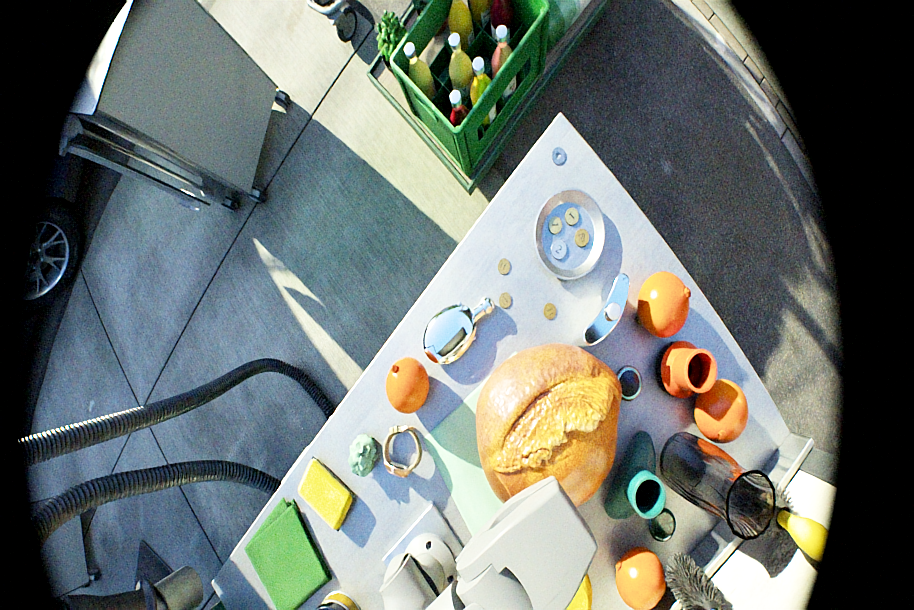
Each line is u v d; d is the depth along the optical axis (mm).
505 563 328
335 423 727
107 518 2110
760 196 1252
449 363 670
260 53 1737
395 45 1148
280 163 1725
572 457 504
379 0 1582
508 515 348
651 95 1338
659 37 1317
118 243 2009
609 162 1388
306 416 1728
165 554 1985
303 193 1697
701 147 1301
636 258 591
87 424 748
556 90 1423
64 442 676
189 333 1882
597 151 1397
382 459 706
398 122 1580
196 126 1292
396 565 574
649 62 1333
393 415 698
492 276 647
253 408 1797
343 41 1580
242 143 1530
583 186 607
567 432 499
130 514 2048
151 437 1976
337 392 1687
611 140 1382
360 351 1654
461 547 669
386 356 698
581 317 615
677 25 1296
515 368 547
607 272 603
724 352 562
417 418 687
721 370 564
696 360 548
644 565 541
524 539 324
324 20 1649
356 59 1617
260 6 1732
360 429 715
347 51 1626
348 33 1583
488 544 333
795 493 466
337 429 726
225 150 1457
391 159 1593
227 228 1805
